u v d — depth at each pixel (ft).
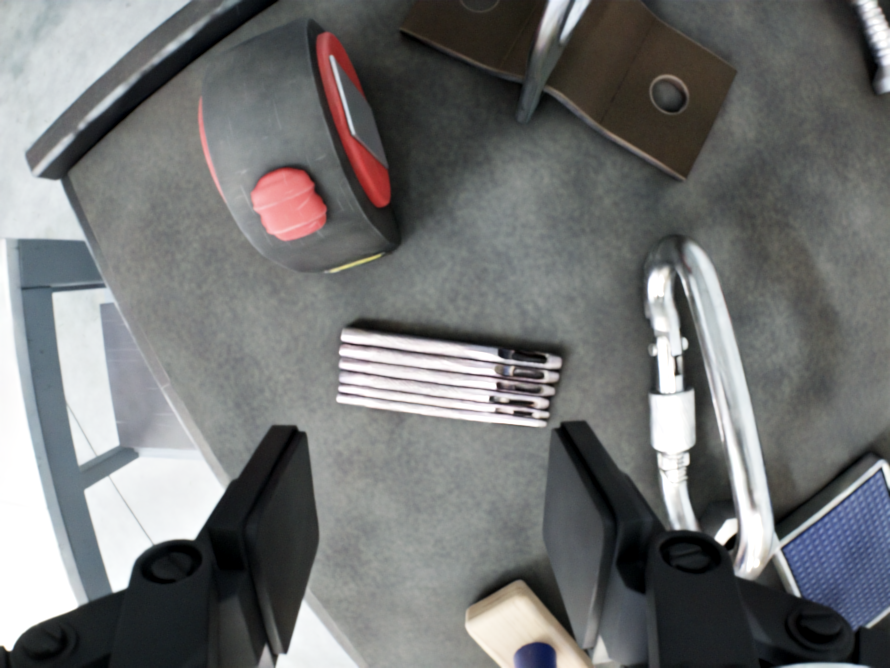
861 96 0.518
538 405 0.584
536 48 0.335
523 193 0.566
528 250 0.575
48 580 1.072
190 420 0.641
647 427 0.595
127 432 2.912
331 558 0.643
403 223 0.578
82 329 3.946
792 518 0.588
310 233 0.412
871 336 0.562
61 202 3.798
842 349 0.567
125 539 4.223
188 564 0.207
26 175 3.781
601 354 0.586
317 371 0.608
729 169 0.547
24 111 3.691
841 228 0.546
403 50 0.549
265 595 0.239
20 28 3.576
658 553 0.217
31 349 1.048
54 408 1.119
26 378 1.020
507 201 0.568
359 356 0.586
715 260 0.563
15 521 1.052
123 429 2.911
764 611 0.192
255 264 0.594
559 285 0.578
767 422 0.586
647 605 0.202
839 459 0.587
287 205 0.372
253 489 0.257
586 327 0.583
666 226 0.561
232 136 0.359
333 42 0.404
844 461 0.587
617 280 0.574
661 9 0.523
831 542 0.567
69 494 1.139
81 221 0.612
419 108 0.559
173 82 0.567
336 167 0.371
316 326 0.600
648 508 0.284
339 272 0.590
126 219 0.595
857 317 0.560
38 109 3.687
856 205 0.540
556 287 0.579
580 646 0.263
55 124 0.536
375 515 0.630
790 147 0.537
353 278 0.590
